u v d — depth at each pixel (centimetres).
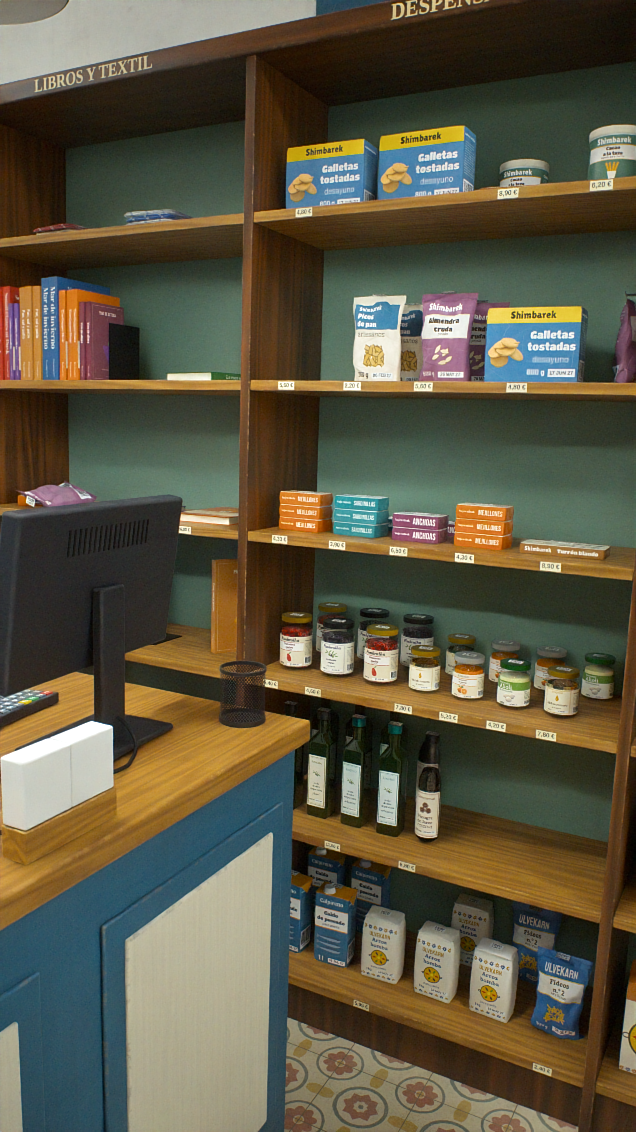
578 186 159.2
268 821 149.1
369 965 213.7
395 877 235.3
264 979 152.8
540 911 211.2
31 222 246.3
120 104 217.1
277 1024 162.1
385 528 200.8
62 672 132.4
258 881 147.1
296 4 216.6
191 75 197.5
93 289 234.6
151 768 132.3
